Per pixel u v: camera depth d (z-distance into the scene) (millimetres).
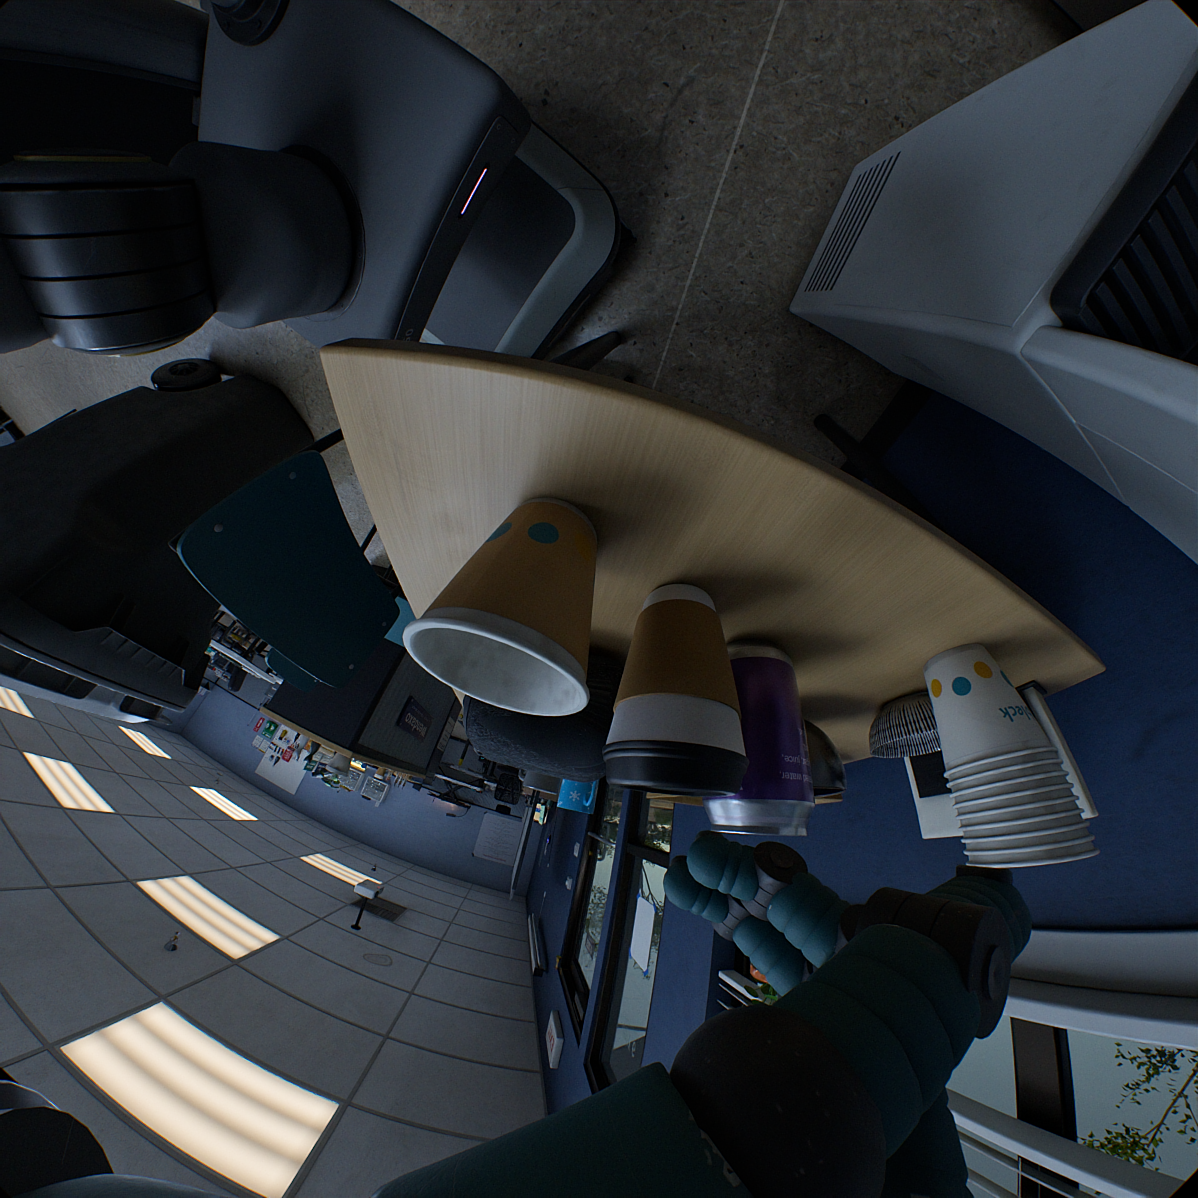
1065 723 173
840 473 112
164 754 3000
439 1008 1366
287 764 4884
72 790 1017
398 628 1024
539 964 1801
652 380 662
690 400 679
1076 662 129
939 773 217
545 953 2039
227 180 63
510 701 135
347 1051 746
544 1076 952
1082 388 75
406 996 1372
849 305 281
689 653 129
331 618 468
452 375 102
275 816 3638
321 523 392
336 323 206
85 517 307
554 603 99
